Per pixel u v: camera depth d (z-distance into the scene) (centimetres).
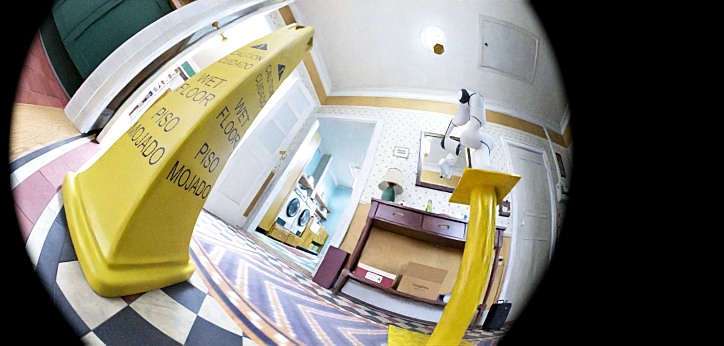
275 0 144.1
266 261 99.2
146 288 15.1
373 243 124.6
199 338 13.2
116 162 20.1
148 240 19.3
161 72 67.5
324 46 236.9
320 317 43.6
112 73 40.2
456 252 78.3
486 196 37.2
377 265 110.1
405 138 176.2
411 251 103.1
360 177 171.8
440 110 172.1
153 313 12.0
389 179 129.1
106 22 33.9
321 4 177.9
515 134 80.6
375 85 245.2
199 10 63.3
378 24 163.3
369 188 161.1
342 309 60.4
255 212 201.8
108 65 37.2
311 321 38.1
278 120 202.4
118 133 102.0
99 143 48.0
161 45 56.3
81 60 29.8
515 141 77.3
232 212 162.6
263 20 167.7
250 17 101.3
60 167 12.9
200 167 30.5
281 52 41.5
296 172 310.6
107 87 40.4
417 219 95.1
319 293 79.6
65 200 10.0
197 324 16.5
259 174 186.6
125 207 16.2
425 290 62.0
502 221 59.4
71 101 25.7
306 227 381.7
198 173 30.4
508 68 67.1
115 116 52.3
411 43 156.7
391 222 104.7
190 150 26.1
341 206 583.4
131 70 48.4
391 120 203.4
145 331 7.3
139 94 60.8
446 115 161.1
